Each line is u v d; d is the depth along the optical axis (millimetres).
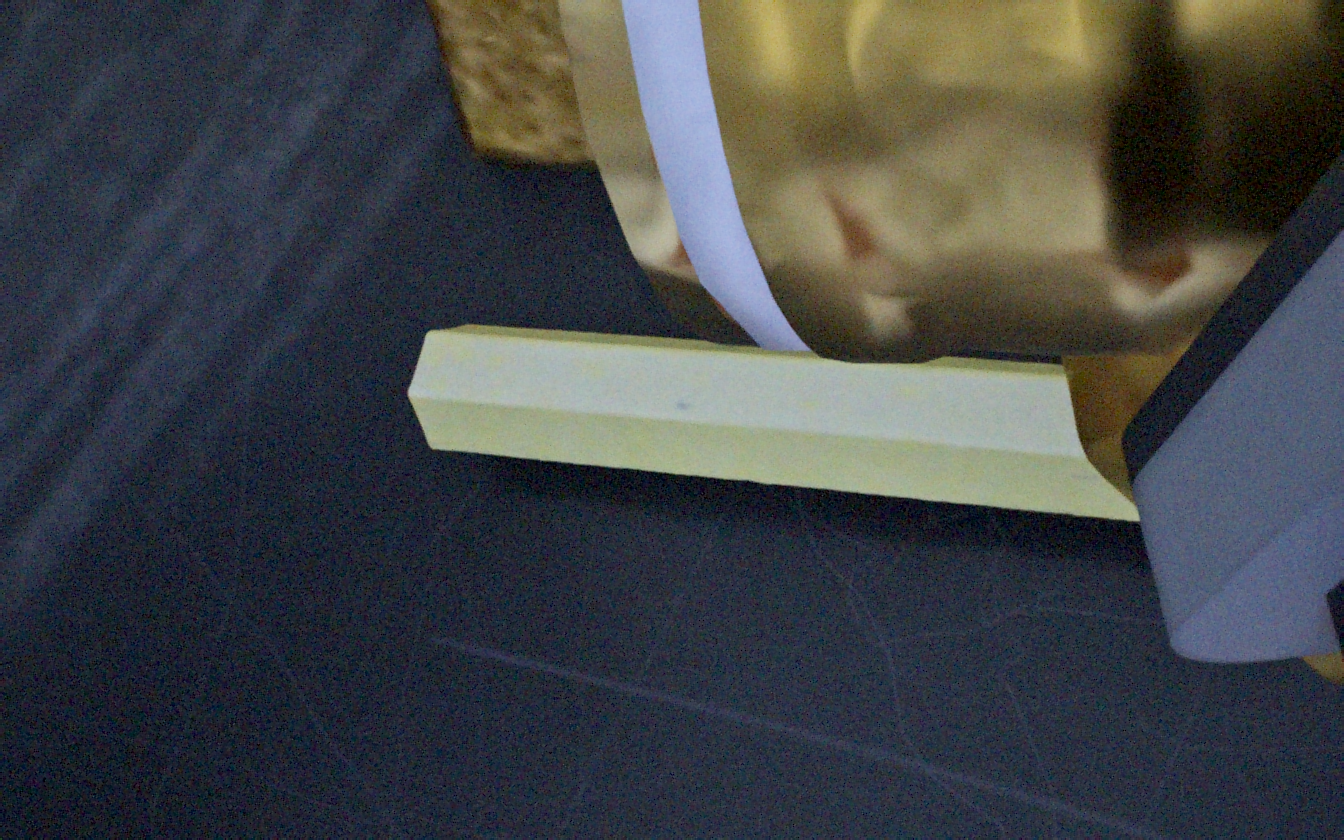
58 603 249
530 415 216
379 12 262
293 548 237
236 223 260
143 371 257
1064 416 189
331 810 222
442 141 250
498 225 242
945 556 202
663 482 219
